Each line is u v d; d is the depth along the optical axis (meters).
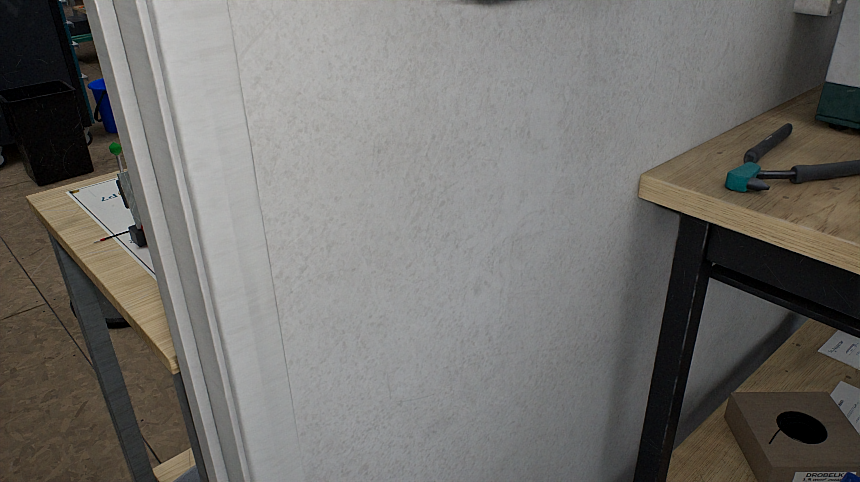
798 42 1.178
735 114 1.107
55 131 3.145
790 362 1.580
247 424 0.605
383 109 0.596
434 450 0.850
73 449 1.717
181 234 0.525
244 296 0.549
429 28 0.599
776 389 1.500
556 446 1.093
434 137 0.652
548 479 1.117
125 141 0.511
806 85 1.278
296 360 0.633
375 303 0.679
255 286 0.553
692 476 1.292
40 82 3.347
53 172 3.206
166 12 0.432
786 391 1.494
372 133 0.597
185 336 0.592
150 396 1.885
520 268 0.836
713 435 1.384
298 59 0.521
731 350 1.554
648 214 1.022
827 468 1.220
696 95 0.990
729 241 0.948
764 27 1.064
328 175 0.581
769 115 1.159
